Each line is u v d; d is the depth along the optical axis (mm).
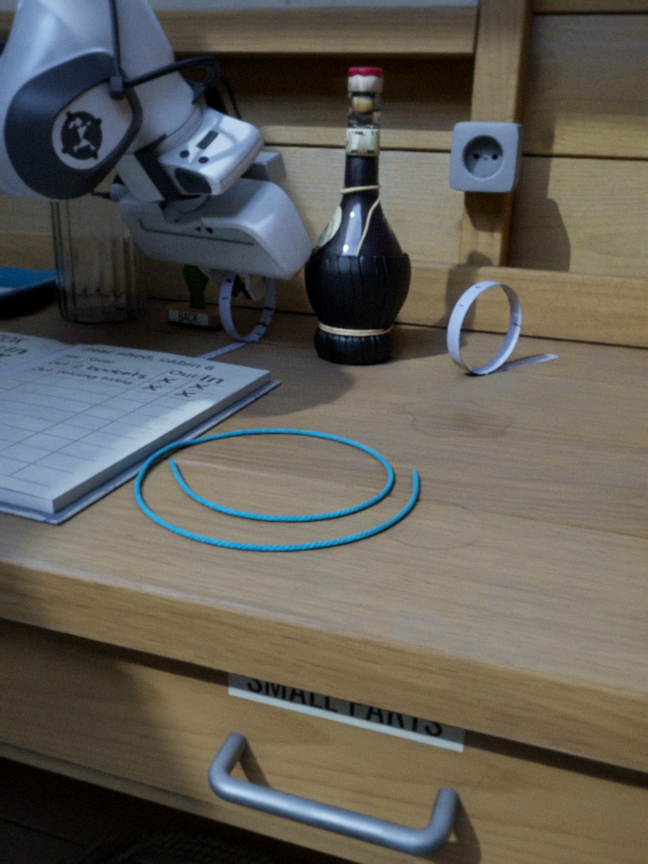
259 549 445
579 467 564
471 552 451
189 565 430
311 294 763
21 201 1147
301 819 424
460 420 648
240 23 905
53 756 531
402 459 569
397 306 761
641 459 580
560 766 412
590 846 422
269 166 749
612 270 933
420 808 449
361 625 384
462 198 959
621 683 349
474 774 431
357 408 665
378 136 729
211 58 618
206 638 407
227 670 409
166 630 413
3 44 628
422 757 438
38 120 568
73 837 1103
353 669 385
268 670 401
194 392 652
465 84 918
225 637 403
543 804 423
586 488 532
